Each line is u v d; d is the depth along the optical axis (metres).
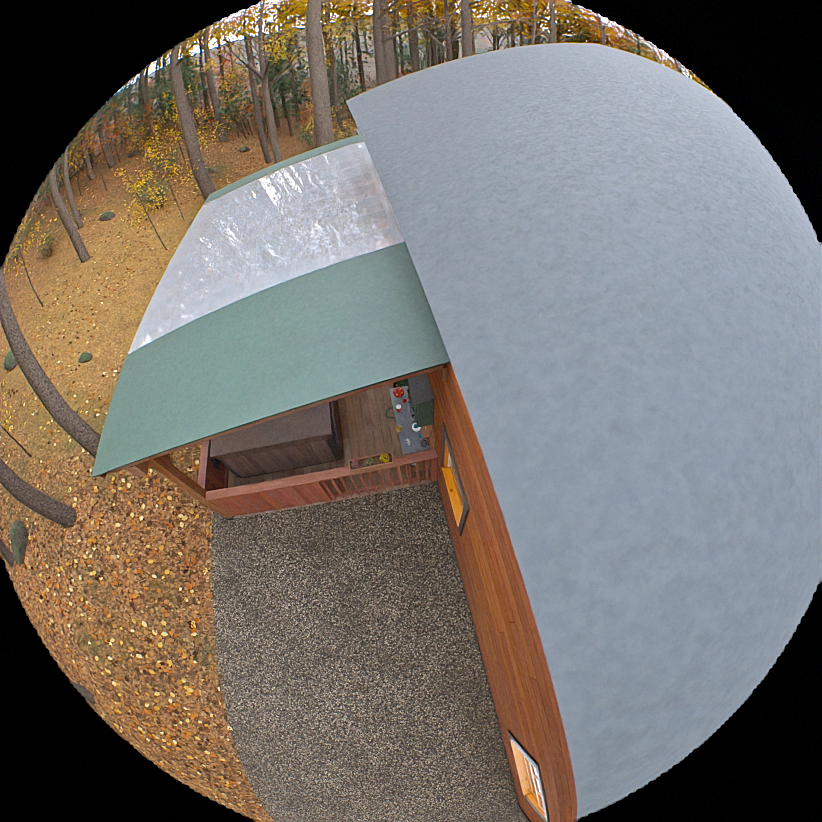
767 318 0.768
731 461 0.683
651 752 0.414
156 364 3.692
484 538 2.812
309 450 5.442
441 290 1.328
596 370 0.946
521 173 1.554
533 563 0.784
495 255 1.316
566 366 0.989
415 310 3.179
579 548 0.759
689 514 0.683
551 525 0.810
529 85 2.344
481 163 1.738
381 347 3.016
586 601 0.696
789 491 0.563
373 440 6.142
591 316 1.032
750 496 0.622
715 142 1.215
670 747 0.390
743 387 0.738
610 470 0.812
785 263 0.784
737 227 0.942
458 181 1.710
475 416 1.027
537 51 3.396
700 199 1.073
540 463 0.892
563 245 1.214
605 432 0.860
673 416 0.801
